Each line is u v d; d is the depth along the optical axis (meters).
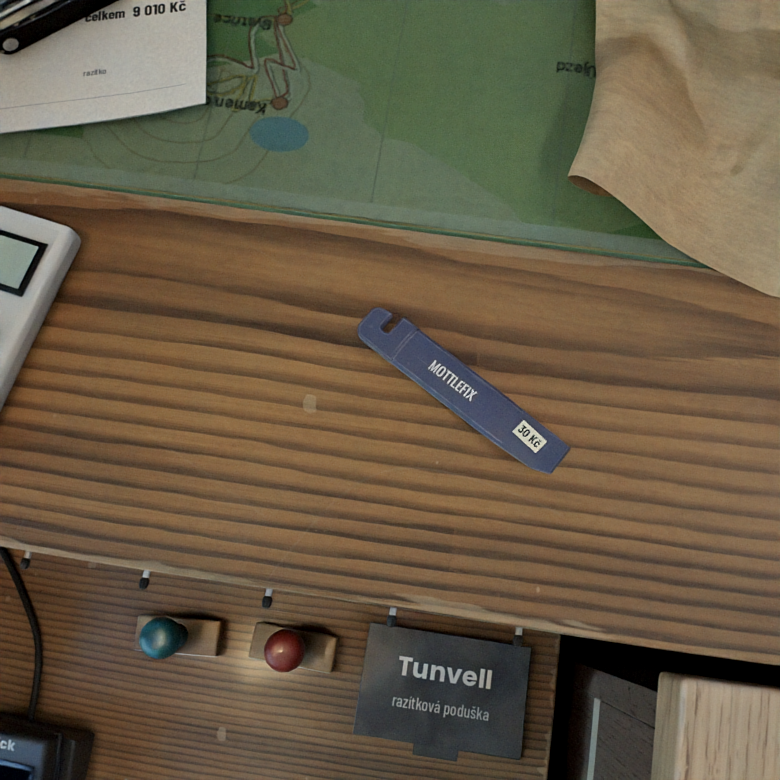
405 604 0.332
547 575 0.334
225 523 0.342
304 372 0.360
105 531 0.341
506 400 0.350
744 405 0.354
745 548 0.337
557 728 0.628
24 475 0.348
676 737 0.322
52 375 0.361
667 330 0.365
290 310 0.369
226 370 0.361
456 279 0.373
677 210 0.378
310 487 0.346
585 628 0.328
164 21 0.414
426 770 0.518
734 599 0.331
